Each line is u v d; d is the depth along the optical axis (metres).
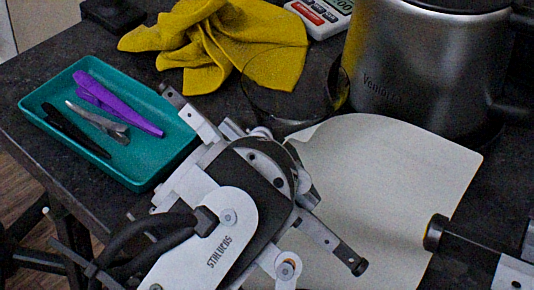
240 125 0.468
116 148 0.645
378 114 0.624
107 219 0.584
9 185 1.741
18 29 1.749
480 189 0.612
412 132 0.569
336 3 0.812
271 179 0.379
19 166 1.792
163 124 0.671
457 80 0.579
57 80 0.700
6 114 0.685
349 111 0.659
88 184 0.614
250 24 0.803
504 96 0.678
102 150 0.637
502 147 0.653
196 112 0.449
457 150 0.565
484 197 0.605
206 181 0.316
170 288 0.300
